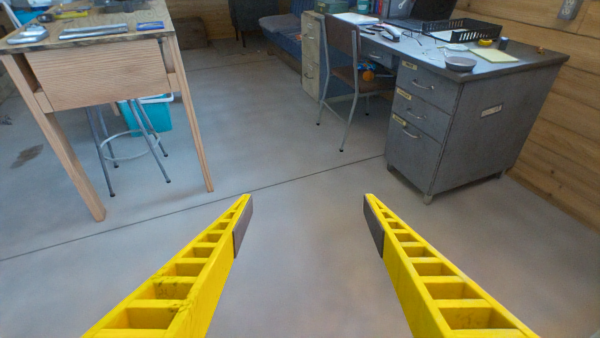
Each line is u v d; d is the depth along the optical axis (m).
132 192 1.785
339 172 1.920
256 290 1.268
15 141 2.280
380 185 1.812
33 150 2.173
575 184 1.526
